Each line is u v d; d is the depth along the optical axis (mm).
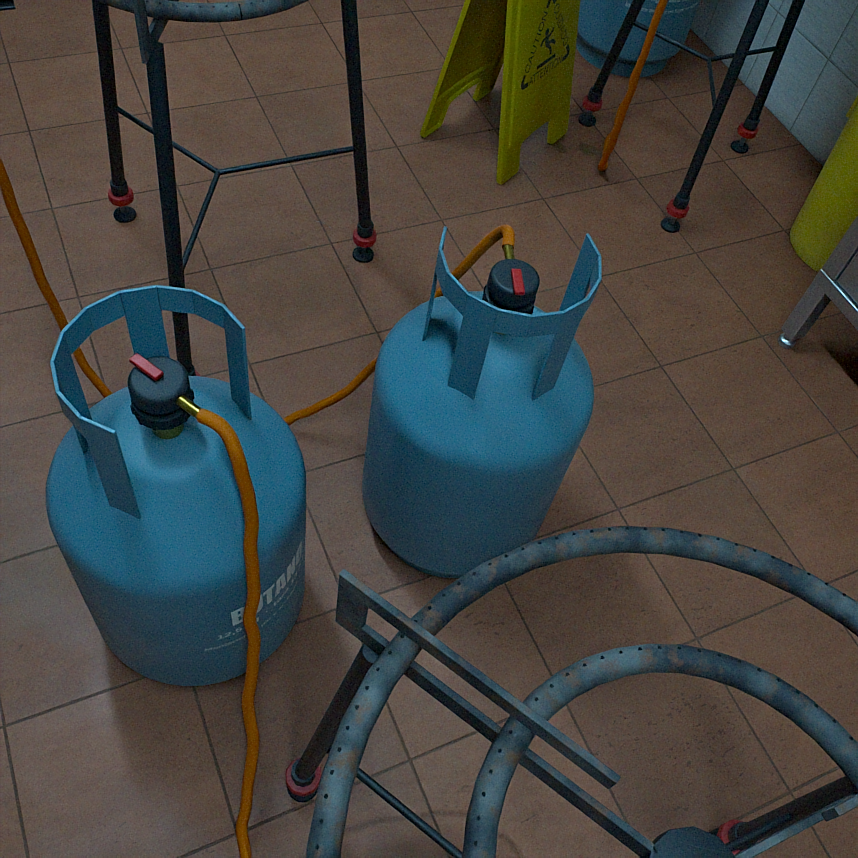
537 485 1168
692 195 2036
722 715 1340
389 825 1195
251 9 1069
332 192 1892
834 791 888
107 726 1223
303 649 1318
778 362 1771
